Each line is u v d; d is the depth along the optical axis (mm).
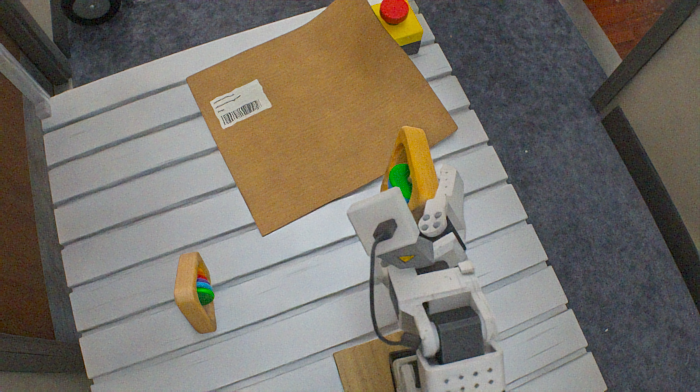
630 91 1364
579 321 1306
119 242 621
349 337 589
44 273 1088
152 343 579
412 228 317
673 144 1262
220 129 676
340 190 649
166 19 1617
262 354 580
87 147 666
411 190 447
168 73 709
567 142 1494
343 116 687
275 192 647
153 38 1589
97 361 568
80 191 643
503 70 1577
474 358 313
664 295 1334
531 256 629
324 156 666
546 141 1493
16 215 1043
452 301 339
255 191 646
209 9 1633
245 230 644
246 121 681
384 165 663
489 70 1576
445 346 311
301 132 676
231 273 612
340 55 711
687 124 1189
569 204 1424
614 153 1487
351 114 689
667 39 1153
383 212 315
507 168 1458
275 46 725
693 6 1032
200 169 659
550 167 1463
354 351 575
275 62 715
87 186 646
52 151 662
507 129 1503
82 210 634
